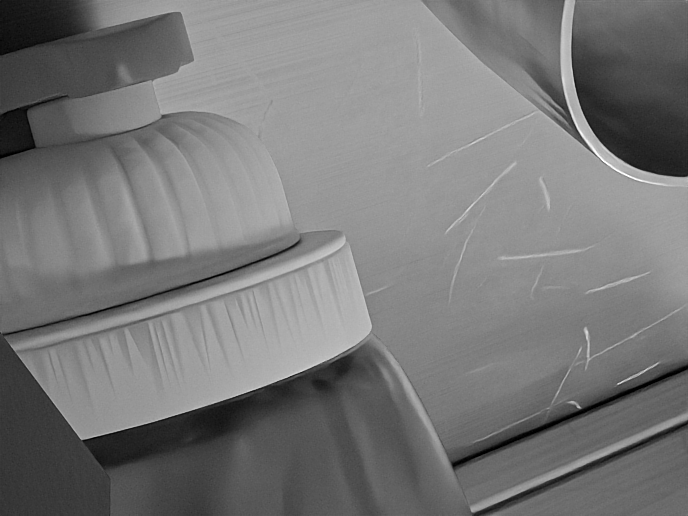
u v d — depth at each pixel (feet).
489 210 0.956
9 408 0.254
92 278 0.618
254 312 0.615
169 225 0.625
